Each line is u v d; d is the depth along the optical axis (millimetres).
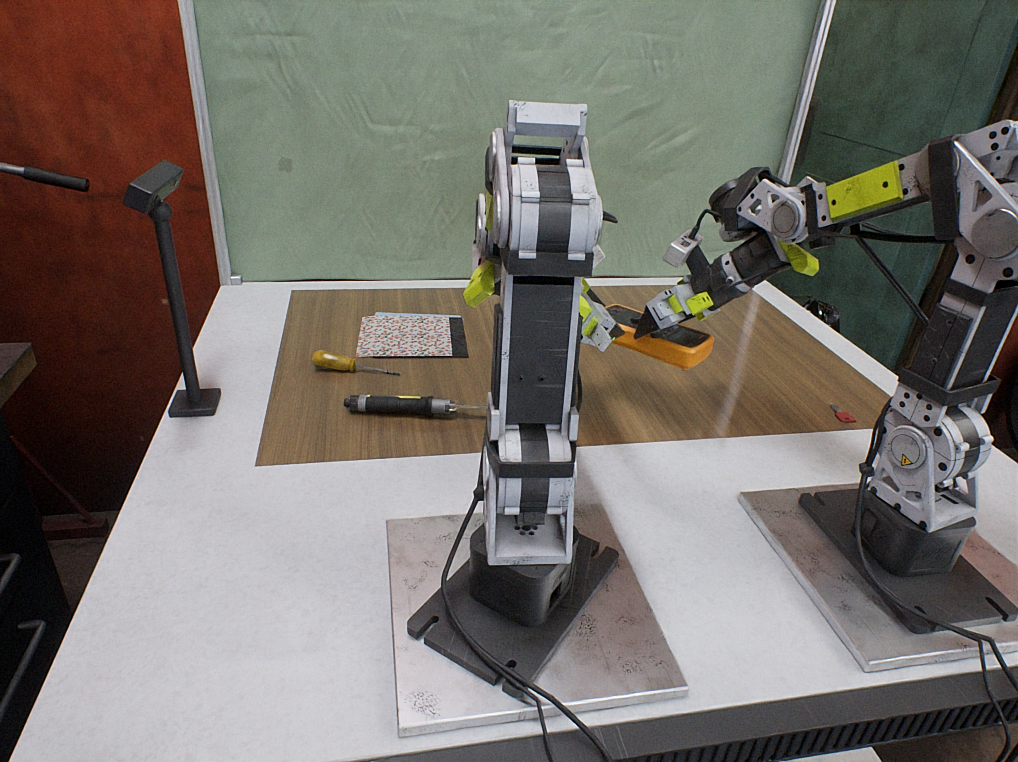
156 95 1558
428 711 579
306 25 1207
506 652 623
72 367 1827
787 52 1388
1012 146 599
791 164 1480
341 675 620
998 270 610
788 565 772
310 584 711
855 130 2565
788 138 1464
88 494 2021
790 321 1395
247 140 1276
